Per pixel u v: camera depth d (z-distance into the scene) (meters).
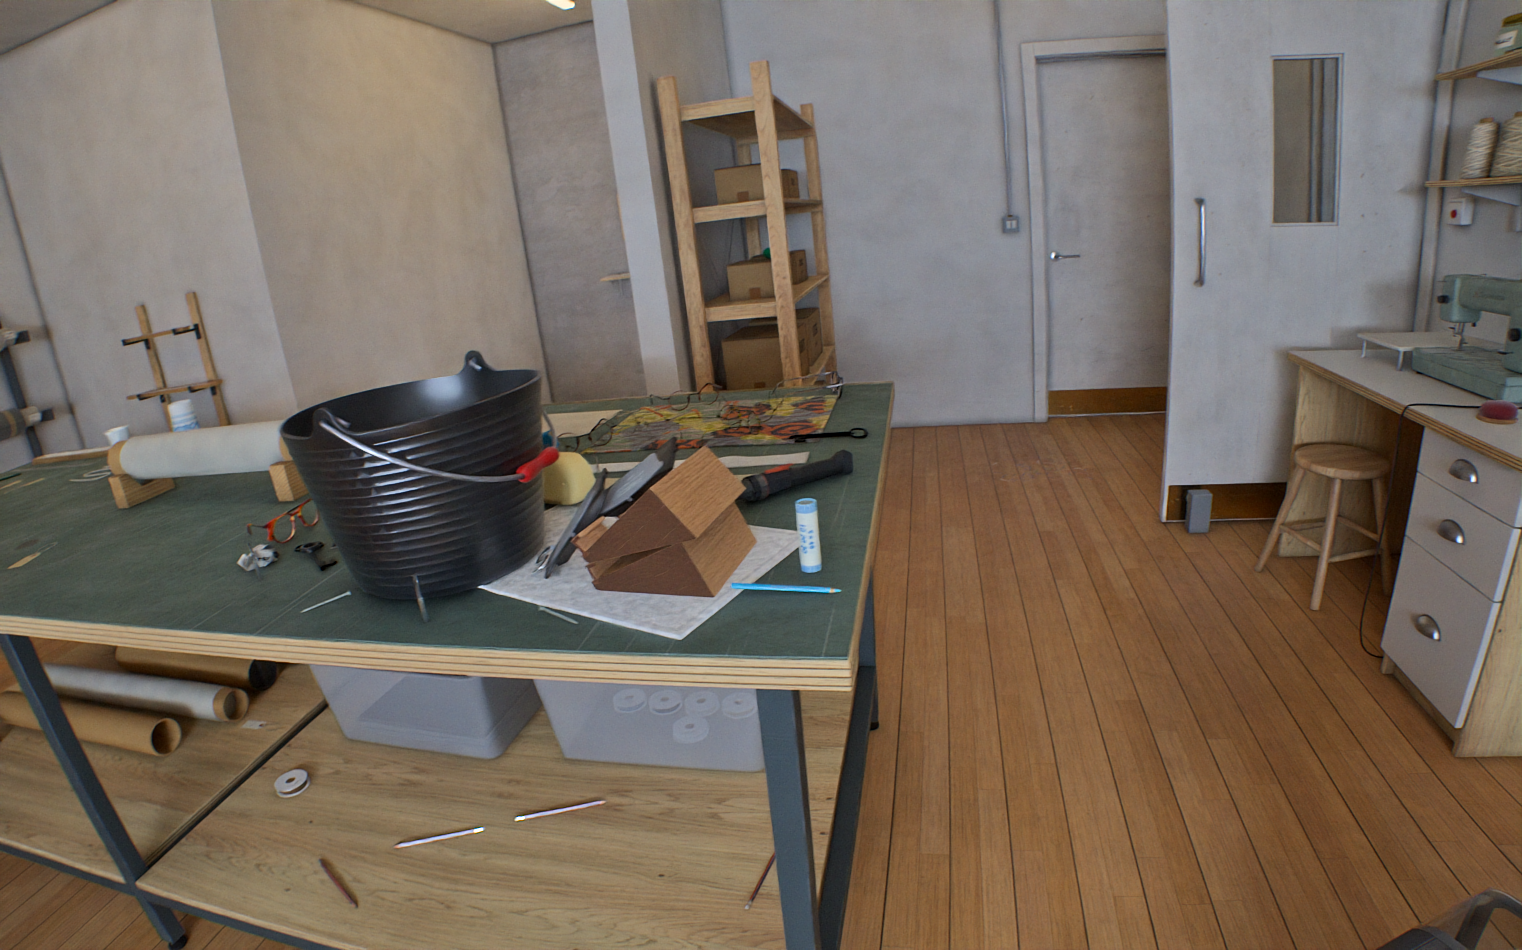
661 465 0.878
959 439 4.336
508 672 0.809
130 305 3.737
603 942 1.217
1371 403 2.290
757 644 0.750
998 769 1.801
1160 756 1.739
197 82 3.178
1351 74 2.211
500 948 1.219
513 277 5.787
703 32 3.685
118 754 1.851
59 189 3.588
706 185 3.660
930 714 2.046
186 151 3.323
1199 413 2.772
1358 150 2.291
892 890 1.506
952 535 3.121
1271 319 2.581
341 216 3.971
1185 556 2.673
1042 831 1.589
